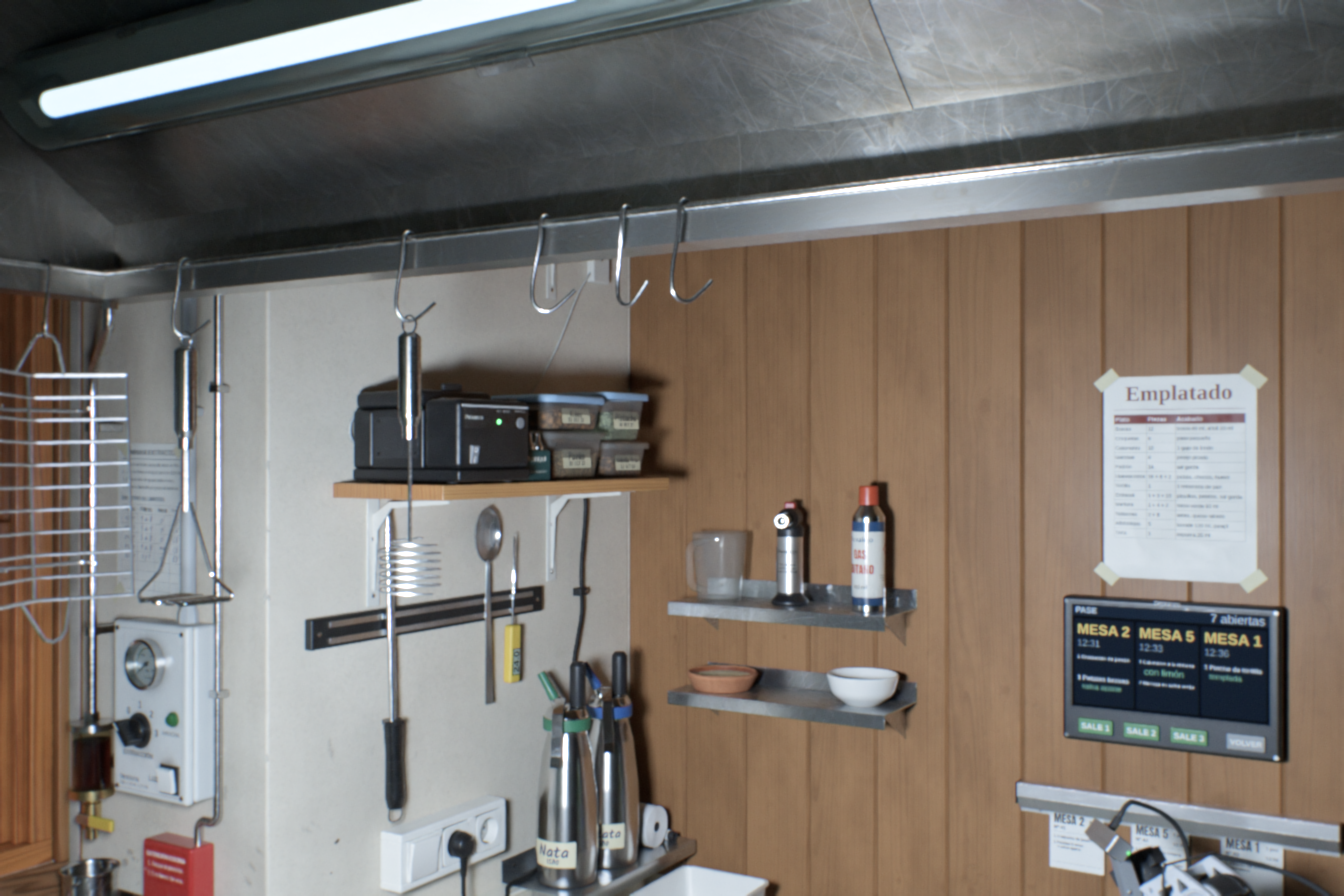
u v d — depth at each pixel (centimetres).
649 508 234.8
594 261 225.2
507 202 127.1
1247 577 182.1
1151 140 95.3
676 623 231.7
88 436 176.6
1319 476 177.5
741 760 224.7
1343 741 175.9
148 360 178.1
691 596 230.1
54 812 182.4
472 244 123.6
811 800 217.7
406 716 187.2
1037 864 197.7
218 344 168.1
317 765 172.7
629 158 119.5
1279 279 180.2
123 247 158.6
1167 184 90.5
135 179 148.8
